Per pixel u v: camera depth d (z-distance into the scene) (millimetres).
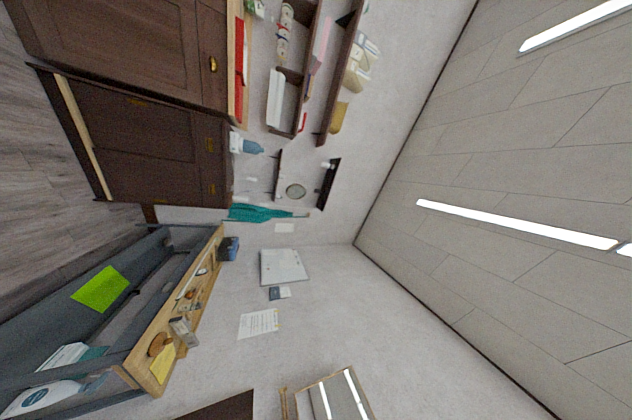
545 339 1009
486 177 1340
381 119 1828
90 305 848
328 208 2311
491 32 1395
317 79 1406
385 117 1831
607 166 876
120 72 792
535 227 1056
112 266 964
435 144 1761
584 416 874
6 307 708
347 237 2866
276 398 805
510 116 1241
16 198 707
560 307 970
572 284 941
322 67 1371
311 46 1104
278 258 2058
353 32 1142
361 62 1351
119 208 1241
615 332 820
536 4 1168
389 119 1863
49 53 699
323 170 1934
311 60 1201
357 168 2094
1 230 673
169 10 747
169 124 977
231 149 1210
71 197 915
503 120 1275
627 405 780
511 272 1165
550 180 1044
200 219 1741
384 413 825
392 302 1659
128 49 767
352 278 1945
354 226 2759
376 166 2187
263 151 1343
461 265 1446
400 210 2114
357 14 1110
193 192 1220
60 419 599
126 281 1080
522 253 1125
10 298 717
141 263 1216
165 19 757
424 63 1649
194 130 1017
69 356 719
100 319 919
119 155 962
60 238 881
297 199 2037
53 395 625
